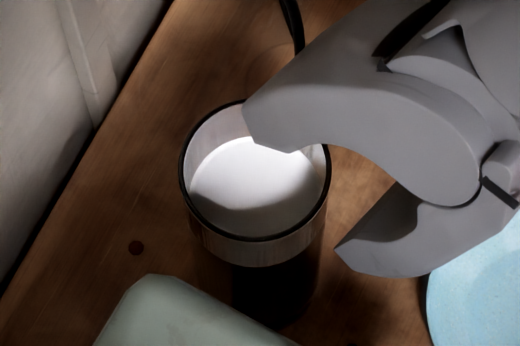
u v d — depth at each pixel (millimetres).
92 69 674
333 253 686
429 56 442
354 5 742
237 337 427
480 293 674
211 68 727
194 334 427
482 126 442
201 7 741
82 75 681
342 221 693
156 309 430
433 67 444
